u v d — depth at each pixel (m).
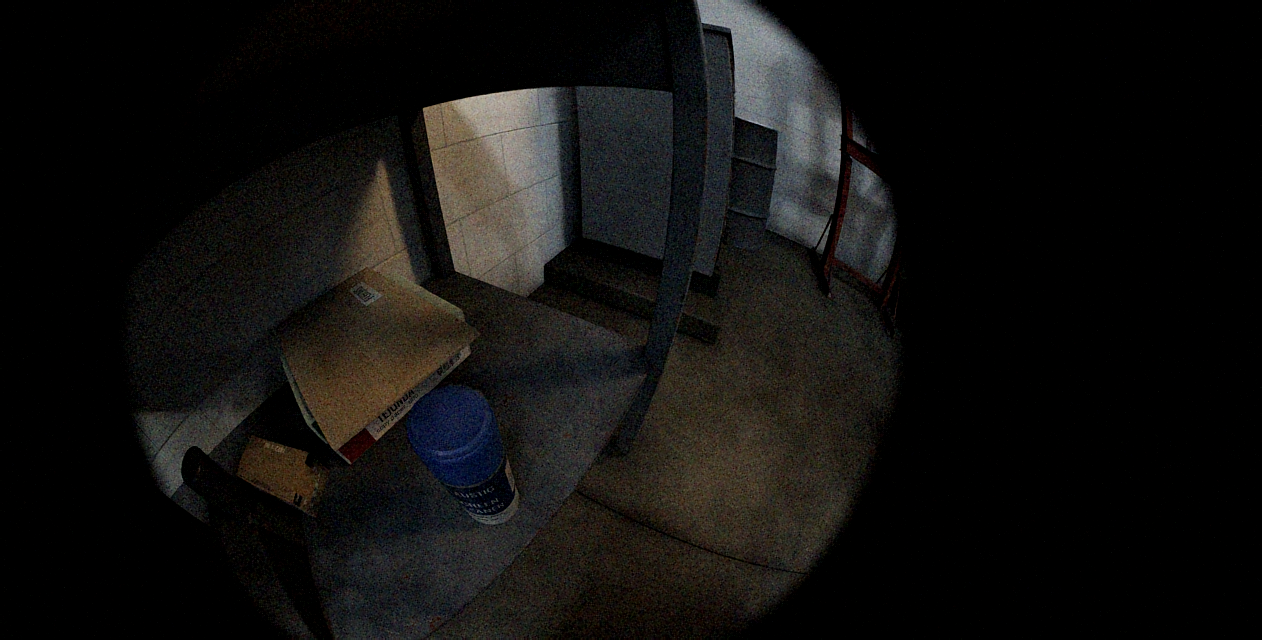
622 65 0.244
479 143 0.745
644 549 0.462
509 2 0.247
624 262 1.111
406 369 0.365
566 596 0.407
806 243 1.358
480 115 0.705
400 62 0.415
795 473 0.460
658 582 0.388
